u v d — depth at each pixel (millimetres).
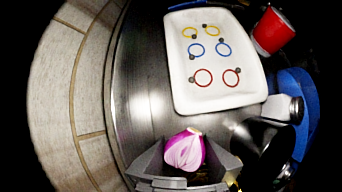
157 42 190
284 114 65
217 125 154
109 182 94
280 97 77
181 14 138
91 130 105
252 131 94
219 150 85
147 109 173
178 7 183
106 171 102
